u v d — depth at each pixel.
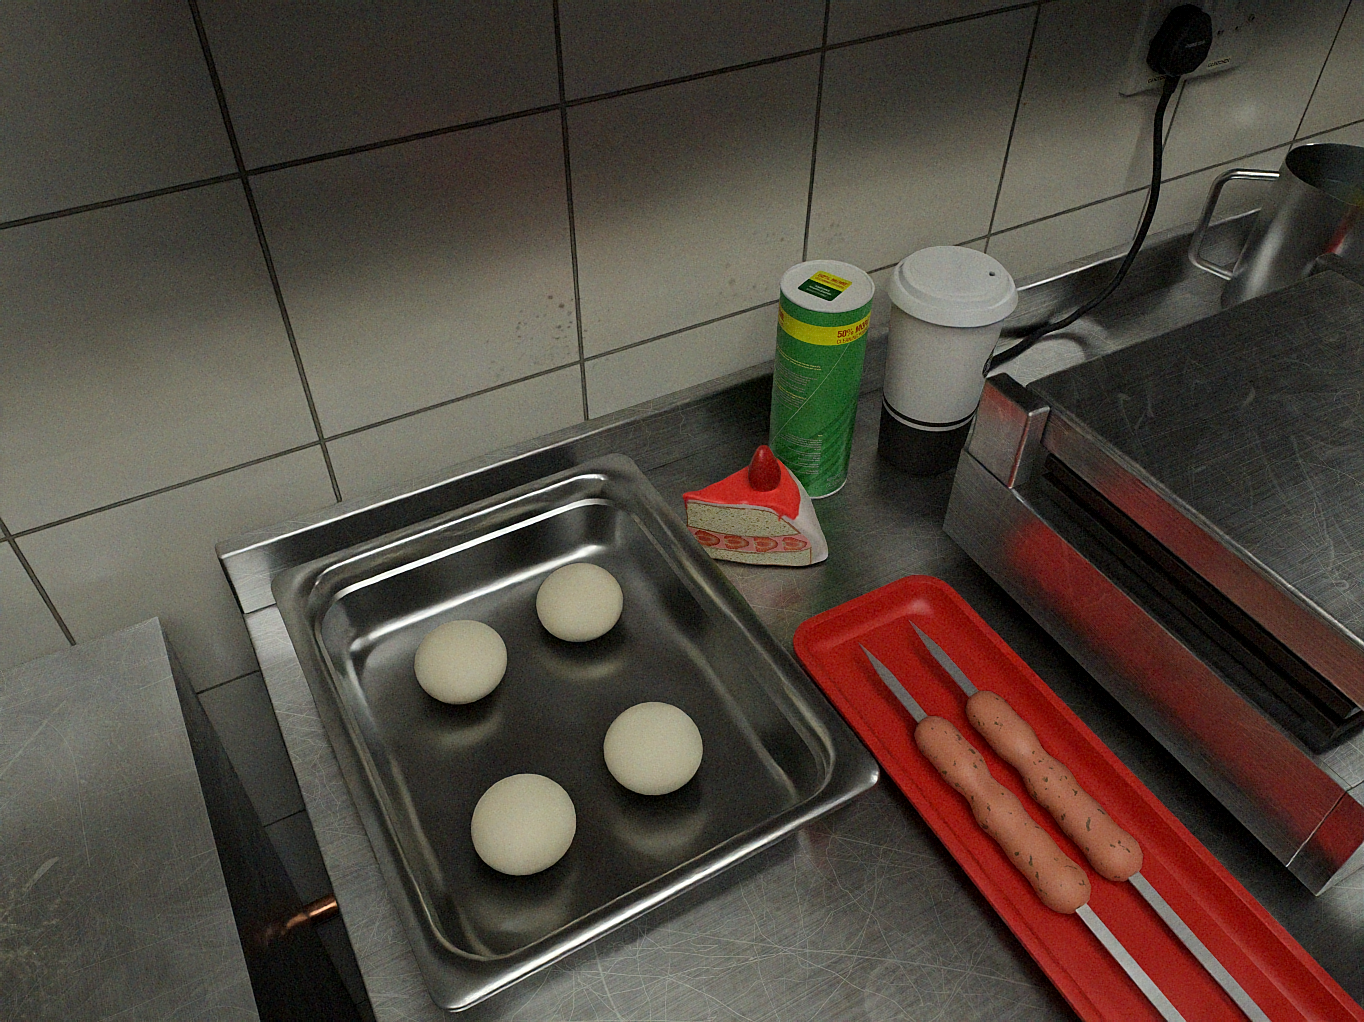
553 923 0.608
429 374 0.767
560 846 0.611
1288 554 0.591
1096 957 0.594
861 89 0.798
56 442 0.664
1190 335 0.742
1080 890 0.598
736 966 0.592
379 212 0.674
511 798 0.614
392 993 0.580
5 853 0.617
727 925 0.608
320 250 0.671
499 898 0.618
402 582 0.751
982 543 0.770
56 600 0.733
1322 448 0.656
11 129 0.551
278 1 0.574
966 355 0.794
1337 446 0.658
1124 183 1.016
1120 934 0.603
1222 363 0.719
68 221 0.590
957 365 0.800
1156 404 0.687
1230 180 1.096
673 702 0.718
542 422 0.846
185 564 0.766
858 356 0.780
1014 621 0.771
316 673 0.654
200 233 0.629
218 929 0.585
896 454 0.880
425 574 0.758
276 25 0.581
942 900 0.620
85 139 0.570
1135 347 0.732
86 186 0.584
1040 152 0.934
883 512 0.852
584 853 0.639
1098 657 0.698
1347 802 0.560
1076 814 0.631
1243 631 0.610
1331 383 0.704
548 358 0.810
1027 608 0.748
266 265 0.660
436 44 0.628
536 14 0.646
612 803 0.663
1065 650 0.752
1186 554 0.629
